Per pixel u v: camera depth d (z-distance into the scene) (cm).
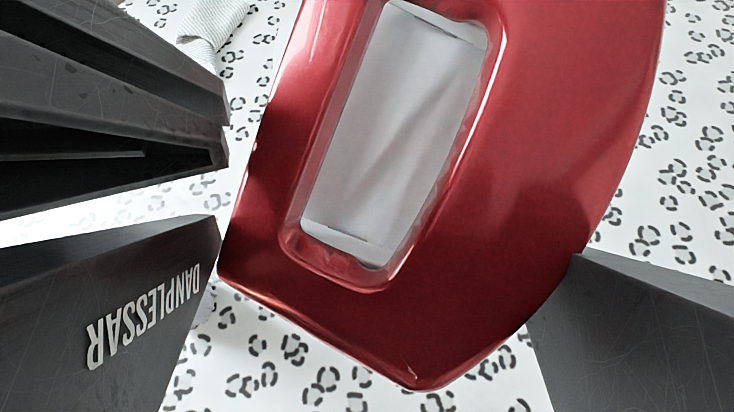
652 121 43.9
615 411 5.9
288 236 8.6
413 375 8.0
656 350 5.2
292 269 8.3
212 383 35.7
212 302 37.6
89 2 6.8
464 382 34.3
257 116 48.1
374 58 10.8
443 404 33.7
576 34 6.4
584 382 6.6
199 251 8.5
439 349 7.8
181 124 7.3
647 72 6.4
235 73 51.4
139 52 7.2
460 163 7.1
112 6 7.1
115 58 7.1
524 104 6.7
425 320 7.7
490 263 7.3
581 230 7.1
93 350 5.1
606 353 6.1
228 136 47.2
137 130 6.7
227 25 53.2
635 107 6.6
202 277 8.7
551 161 6.8
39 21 6.2
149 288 6.4
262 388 35.2
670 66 46.9
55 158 7.1
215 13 53.9
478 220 7.2
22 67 5.6
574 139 6.7
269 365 36.0
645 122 43.9
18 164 7.7
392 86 11.1
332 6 7.6
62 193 7.6
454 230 7.3
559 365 7.4
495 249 7.2
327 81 7.7
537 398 33.4
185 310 7.9
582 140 6.7
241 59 52.3
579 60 6.4
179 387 35.7
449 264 7.4
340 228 12.2
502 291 7.4
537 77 6.6
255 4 56.7
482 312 7.5
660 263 37.3
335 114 8.3
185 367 36.4
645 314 5.4
